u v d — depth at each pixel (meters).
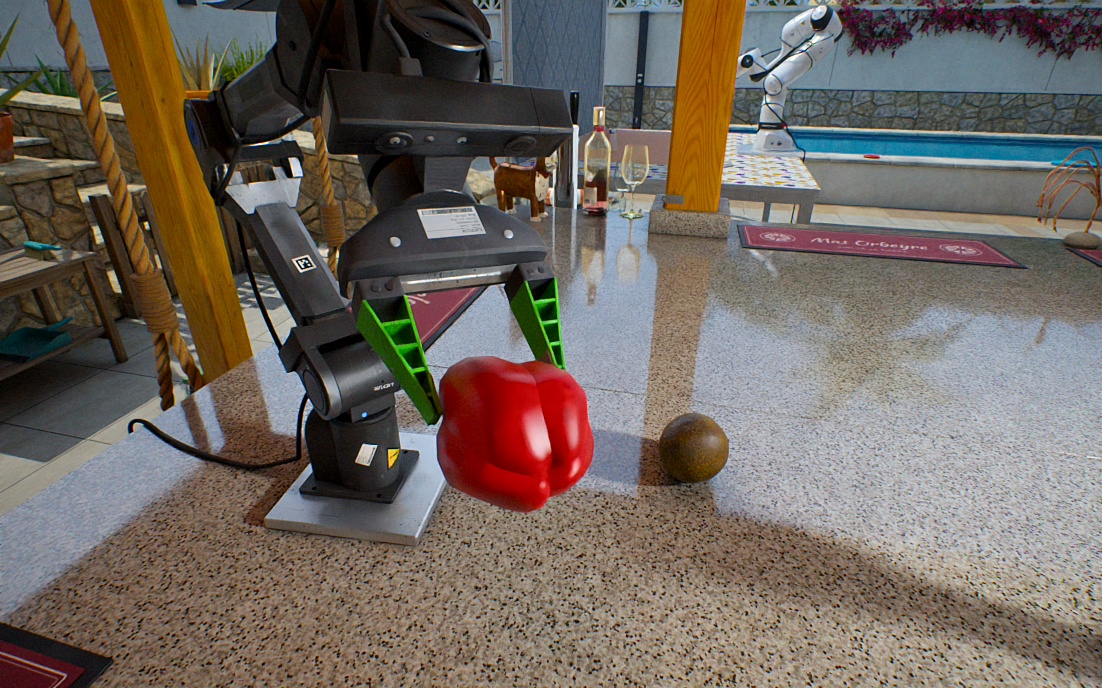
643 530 0.543
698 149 1.416
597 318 0.994
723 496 0.587
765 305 1.055
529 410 0.236
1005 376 0.821
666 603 0.470
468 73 0.300
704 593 0.479
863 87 8.798
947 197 5.701
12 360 2.383
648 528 0.546
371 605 0.466
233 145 0.541
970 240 1.448
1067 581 0.494
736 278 1.187
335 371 0.502
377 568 0.500
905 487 0.602
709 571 0.500
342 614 0.458
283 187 0.581
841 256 1.331
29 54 6.890
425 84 0.262
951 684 0.411
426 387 0.272
